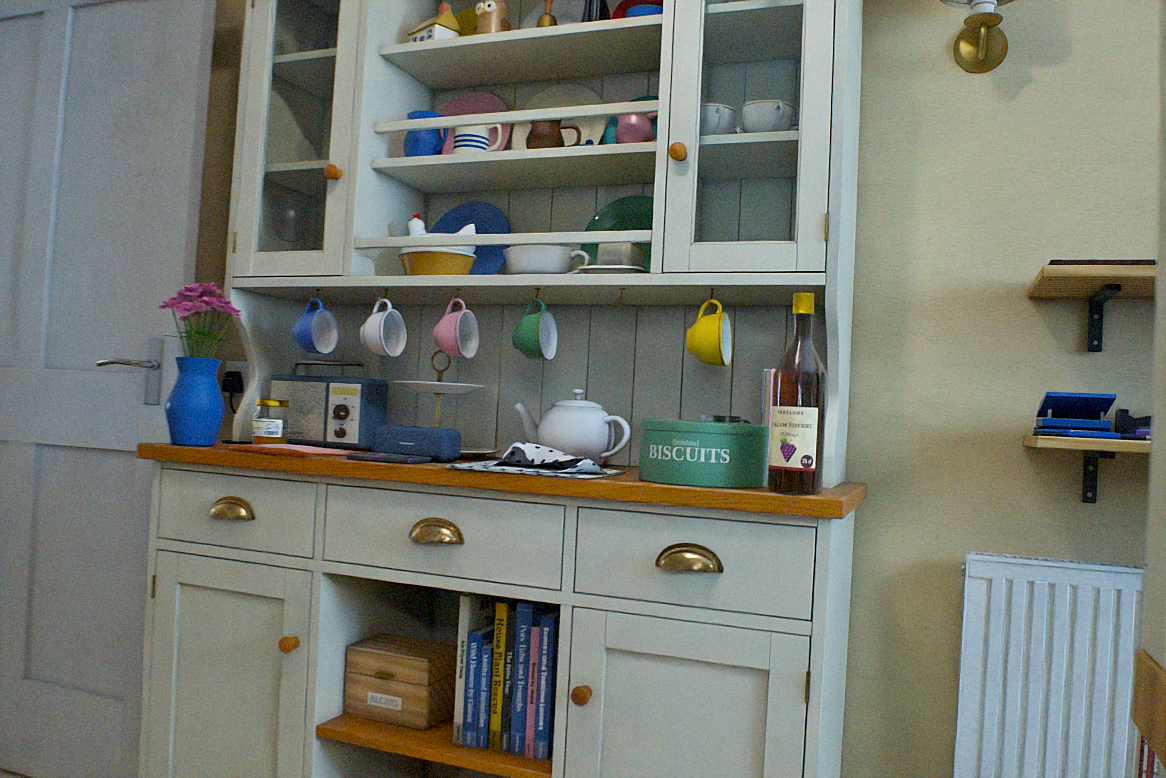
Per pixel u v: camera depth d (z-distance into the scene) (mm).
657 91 1826
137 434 2083
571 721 1415
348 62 1783
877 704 1658
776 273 1471
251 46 1872
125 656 2088
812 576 1297
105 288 2151
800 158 1469
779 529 1315
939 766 1615
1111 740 1455
